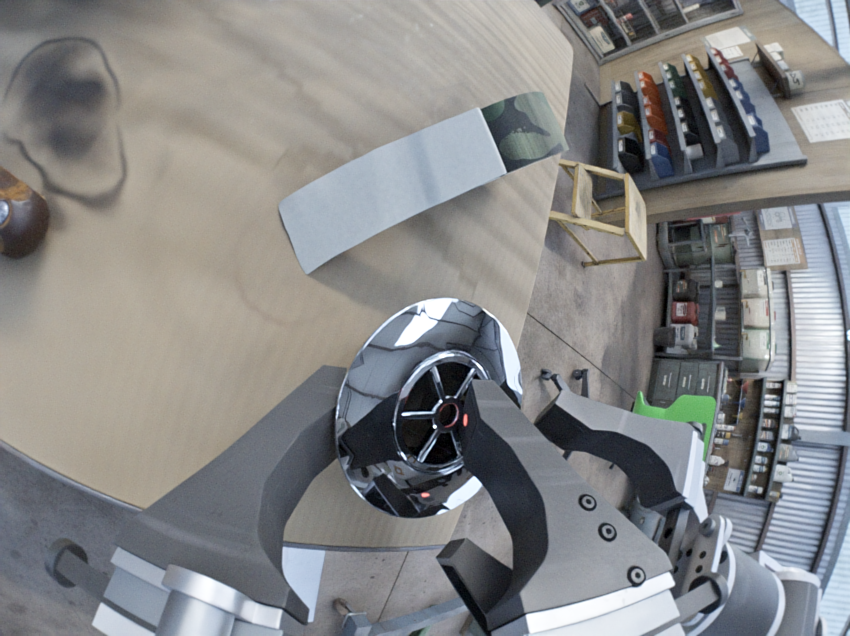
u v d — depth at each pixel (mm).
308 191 115
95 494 65
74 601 299
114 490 71
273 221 115
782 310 2321
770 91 974
